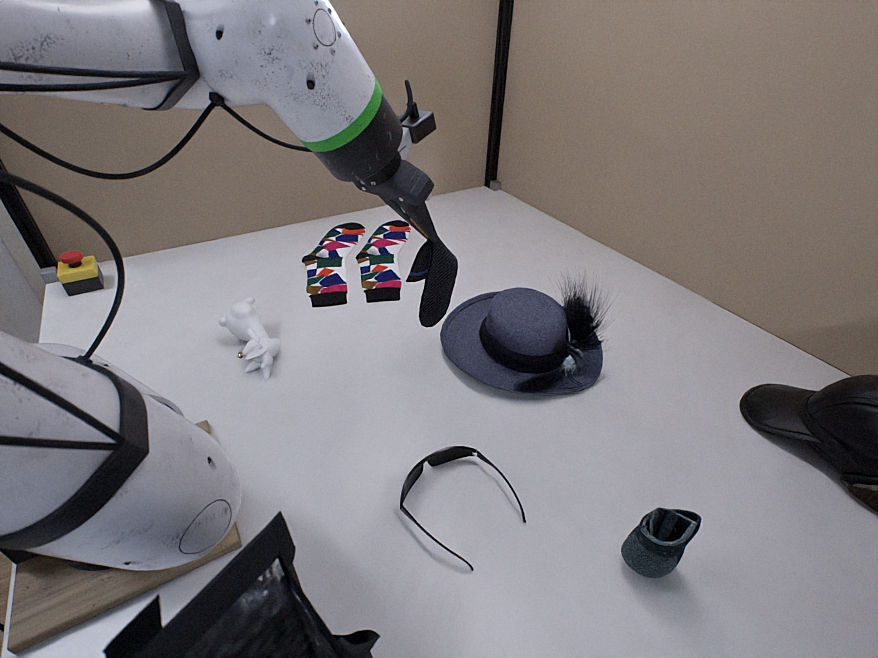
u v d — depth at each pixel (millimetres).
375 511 627
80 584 530
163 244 1194
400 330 950
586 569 572
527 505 640
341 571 563
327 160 501
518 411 779
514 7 1304
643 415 779
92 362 458
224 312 986
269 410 768
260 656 342
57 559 551
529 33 1286
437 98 1367
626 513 634
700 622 527
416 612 528
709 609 538
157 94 433
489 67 1399
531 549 590
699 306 1048
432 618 524
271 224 1312
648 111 1057
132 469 309
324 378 832
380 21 1177
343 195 1377
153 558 365
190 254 1185
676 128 1014
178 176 1130
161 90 432
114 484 301
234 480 421
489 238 1299
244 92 437
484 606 535
